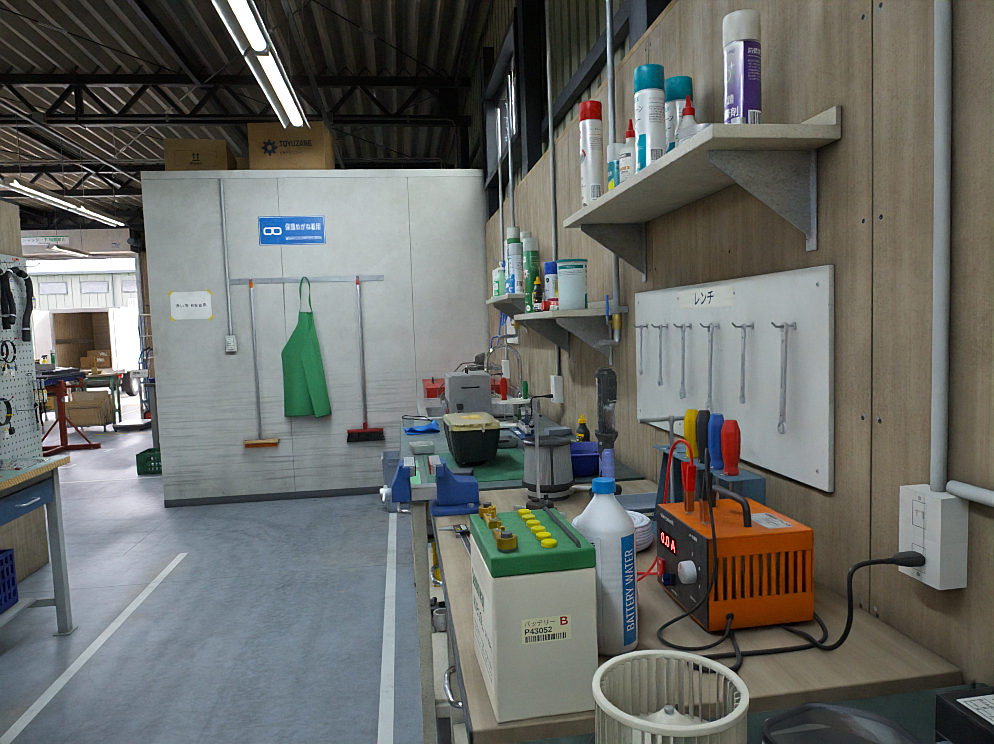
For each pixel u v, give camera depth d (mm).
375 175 5319
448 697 1077
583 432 2345
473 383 3190
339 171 5278
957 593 894
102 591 3560
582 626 815
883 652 939
